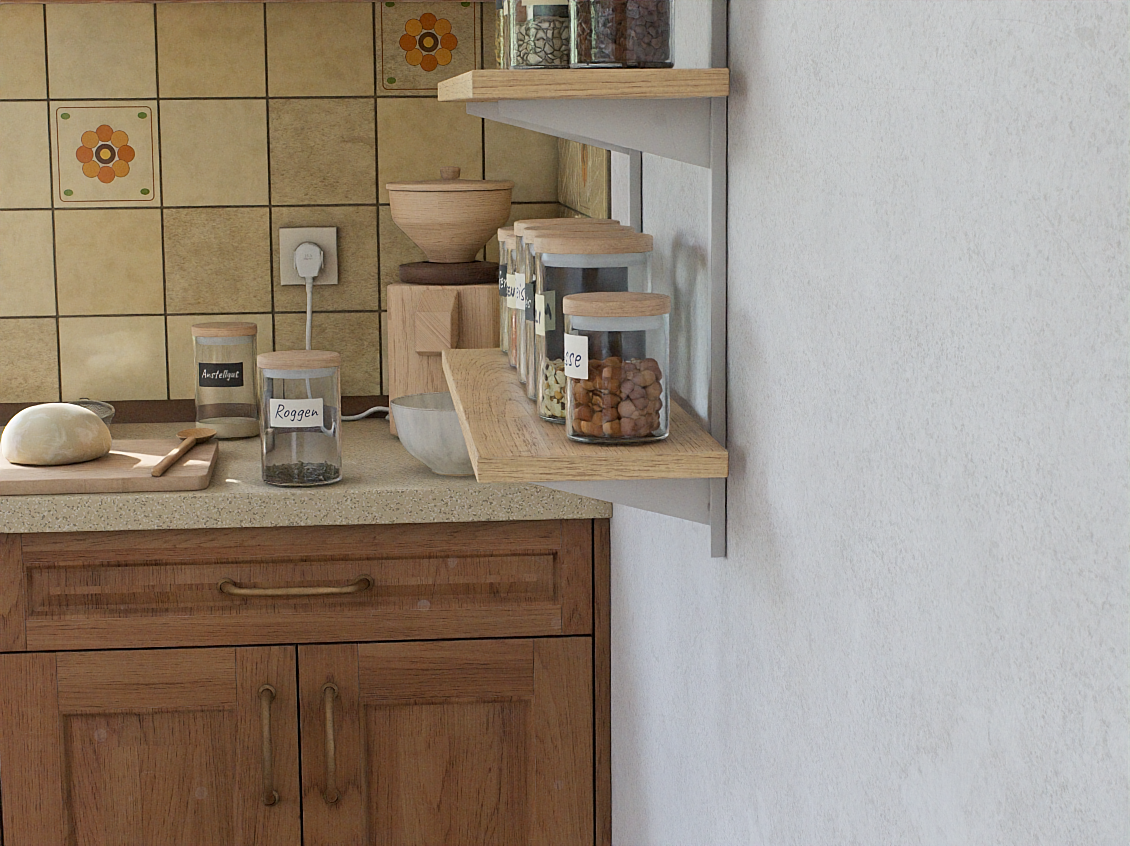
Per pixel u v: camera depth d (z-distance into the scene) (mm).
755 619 1578
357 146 3008
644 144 1652
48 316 3007
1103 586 822
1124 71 786
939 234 1047
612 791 2572
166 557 2489
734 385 1647
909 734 1127
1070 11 845
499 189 2807
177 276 3012
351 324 3044
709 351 1682
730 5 1627
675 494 1695
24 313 3000
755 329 1552
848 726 1273
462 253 2833
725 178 1656
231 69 2977
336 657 2524
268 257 3019
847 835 1282
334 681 2528
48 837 2524
